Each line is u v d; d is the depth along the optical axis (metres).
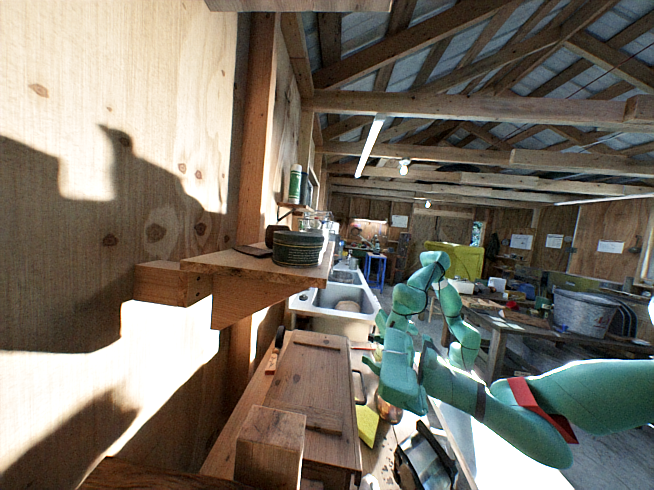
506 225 3.880
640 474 0.959
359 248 3.828
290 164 0.980
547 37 1.482
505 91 2.084
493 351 1.284
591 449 1.056
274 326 1.008
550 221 3.084
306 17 0.814
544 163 1.477
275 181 0.787
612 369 0.227
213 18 0.360
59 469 0.210
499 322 1.316
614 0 1.198
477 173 2.099
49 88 0.174
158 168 0.285
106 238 0.230
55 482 0.207
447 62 1.467
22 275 0.170
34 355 0.183
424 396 0.294
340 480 0.290
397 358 0.361
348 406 0.380
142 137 0.258
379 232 4.250
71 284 0.203
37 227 0.176
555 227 3.004
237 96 0.462
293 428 0.208
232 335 0.546
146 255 0.281
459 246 2.899
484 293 1.862
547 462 0.233
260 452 0.191
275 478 0.191
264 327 0.848
